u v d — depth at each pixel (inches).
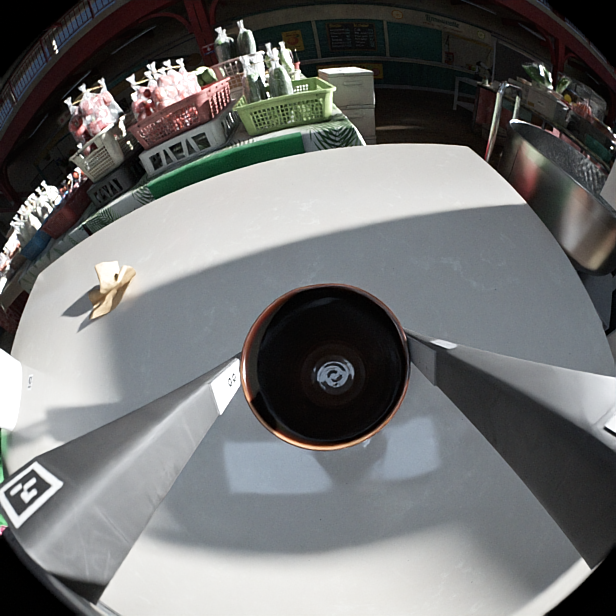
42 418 10.49
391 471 7.83
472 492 6.51
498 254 11.98
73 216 25.84
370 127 64.76
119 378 11.61
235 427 9.63
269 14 89.15
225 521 7.35
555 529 3.40
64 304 16.98
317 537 6.75
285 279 13.20
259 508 7.65
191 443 2.46
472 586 3.50
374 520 6.84
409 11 79.24
